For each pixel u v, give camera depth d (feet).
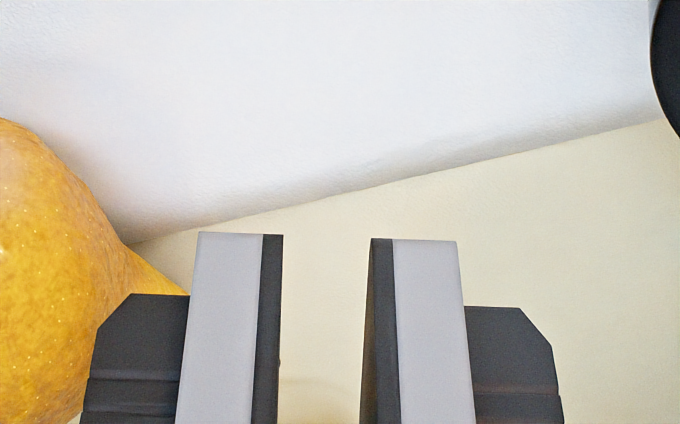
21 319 1.187
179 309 0.475
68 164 1.357
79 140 1.335
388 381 0.429
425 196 1.359
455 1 1.195
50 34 1.252
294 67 1.256
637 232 1.370
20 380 1.198
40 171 1.224
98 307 1.236
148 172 1.357
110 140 1.332
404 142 1.306
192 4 1.218
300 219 1.393
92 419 0.434
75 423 1.644
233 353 0.436
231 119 1.303
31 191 1.210
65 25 1.244
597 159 1.310
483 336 0.470
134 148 1.337
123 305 0.475
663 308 1.439
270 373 0.430
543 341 0.469
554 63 1.231
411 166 1.326
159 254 1.442
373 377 0.444
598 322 1.461
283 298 1.472
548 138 1.290
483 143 1.300
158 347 0.460
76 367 1.228
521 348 0.466
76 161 1.354
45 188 1.218
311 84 1.268
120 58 1.265
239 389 0.424
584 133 1.282
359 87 1.266
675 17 1.049
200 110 1.299
